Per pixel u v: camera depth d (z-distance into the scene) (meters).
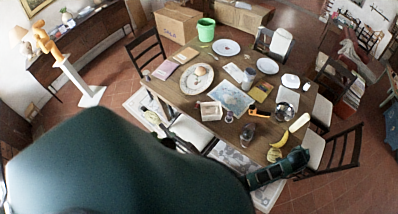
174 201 0.069
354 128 0.849
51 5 1.471
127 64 2.539
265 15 2.464
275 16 3.369
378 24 1.950
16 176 0.061
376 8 1.715
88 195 0.063
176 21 2.335
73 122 0.089
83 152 0.077
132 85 2.263
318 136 1.200
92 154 0.077
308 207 1.198
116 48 2.853
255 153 0.904
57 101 2.200
